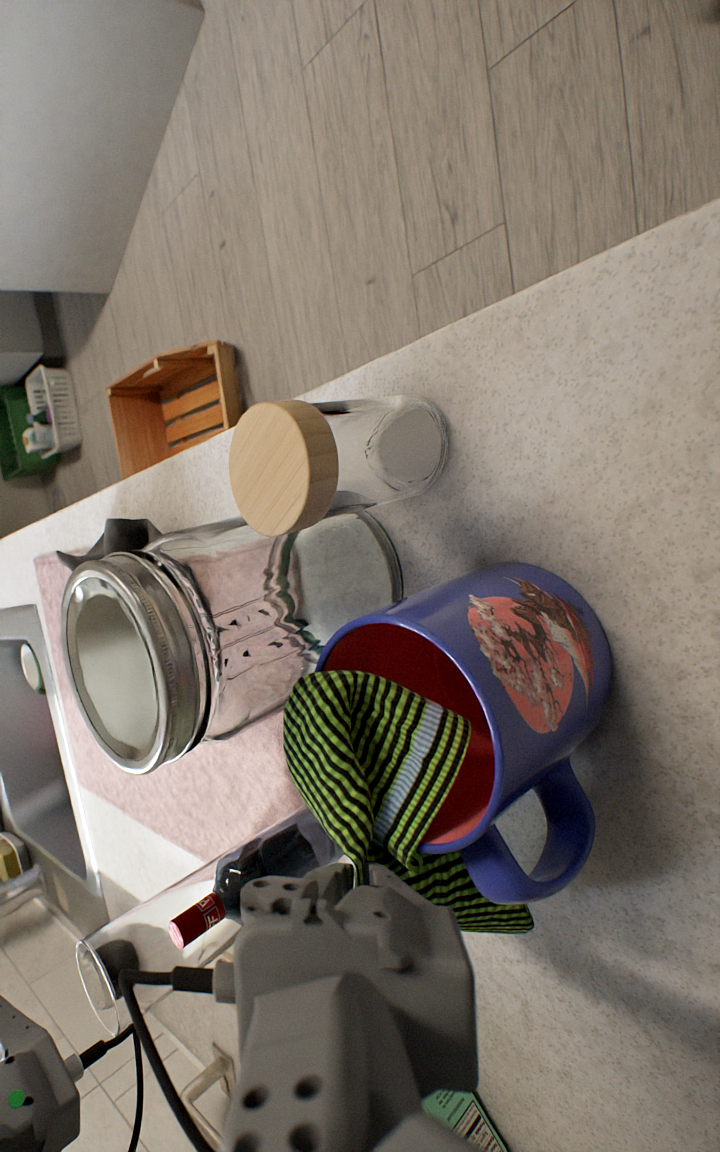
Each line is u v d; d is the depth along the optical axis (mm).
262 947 166
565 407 252
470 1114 370
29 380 2476
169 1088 181
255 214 1482
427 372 297
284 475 245
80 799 848
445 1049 154
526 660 223
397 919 166
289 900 178
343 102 1230
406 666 314
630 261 223
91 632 274
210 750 534
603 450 244
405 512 325
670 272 214
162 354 1570
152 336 1934
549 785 270
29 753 1236
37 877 1092
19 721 1224
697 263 208
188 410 1836
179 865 647
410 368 303
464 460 292
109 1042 314
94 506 612
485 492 288
